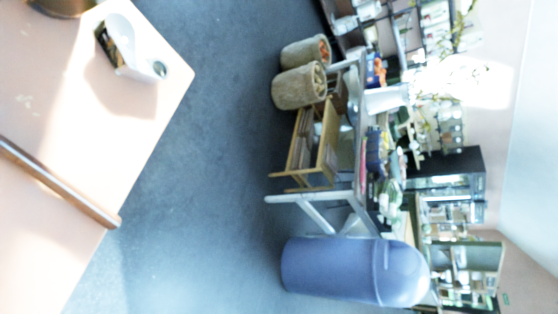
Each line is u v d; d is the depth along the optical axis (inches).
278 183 91.80
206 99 67.74
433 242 165.52
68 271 8.92
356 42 174.49
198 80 66.22
